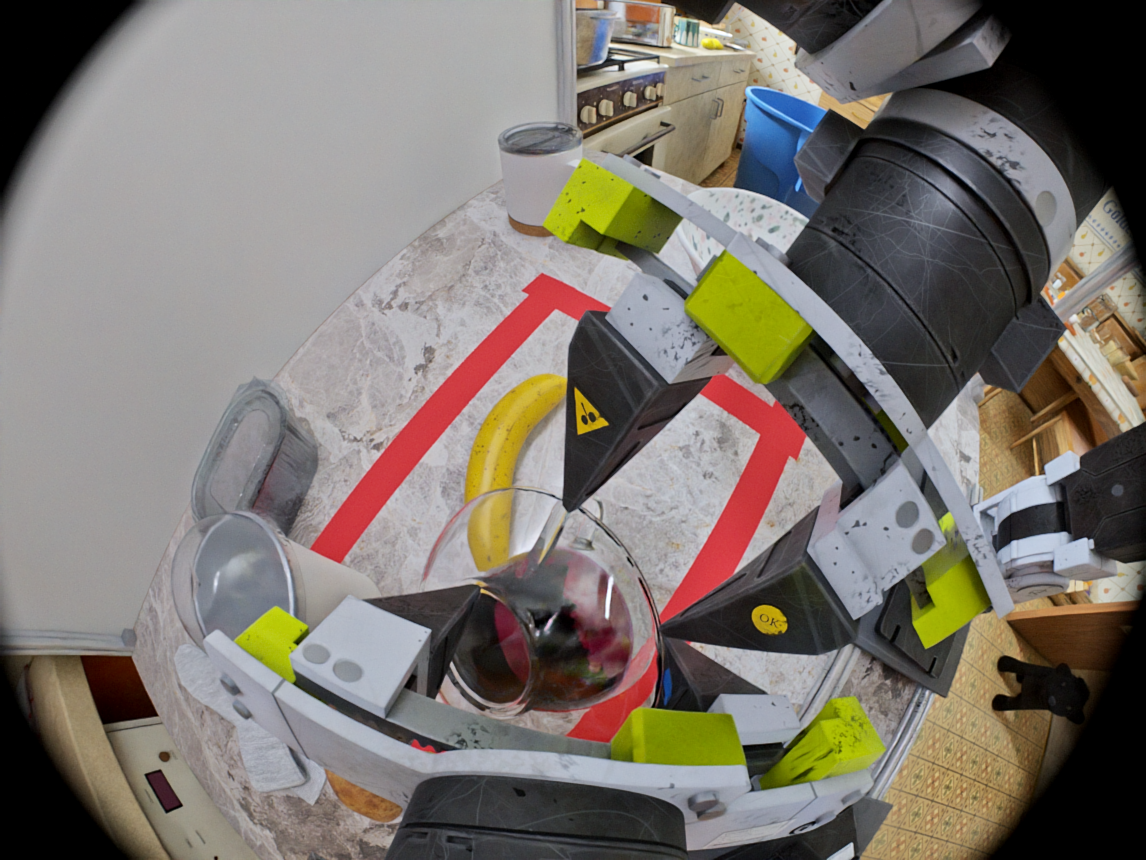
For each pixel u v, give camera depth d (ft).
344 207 1.020
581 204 0.294
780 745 0.211
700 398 1.069
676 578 0.876
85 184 0.227
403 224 1.296
